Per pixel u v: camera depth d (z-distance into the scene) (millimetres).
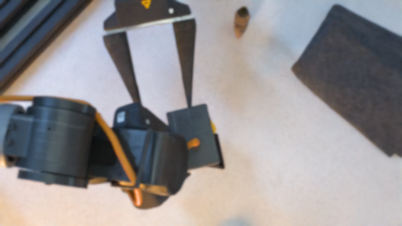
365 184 835
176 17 706
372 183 835
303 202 831
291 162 843
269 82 868
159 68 875
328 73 837
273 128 854
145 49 882
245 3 895
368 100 829
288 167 841
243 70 873
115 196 836
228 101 863
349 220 824
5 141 395
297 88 866
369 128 836
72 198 837
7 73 835
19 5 861
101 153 456
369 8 890
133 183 418
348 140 848
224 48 880
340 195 832
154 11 615
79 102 412
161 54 880
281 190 835
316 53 837
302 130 852
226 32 886
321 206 829
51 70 877
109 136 429
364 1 893
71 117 404
